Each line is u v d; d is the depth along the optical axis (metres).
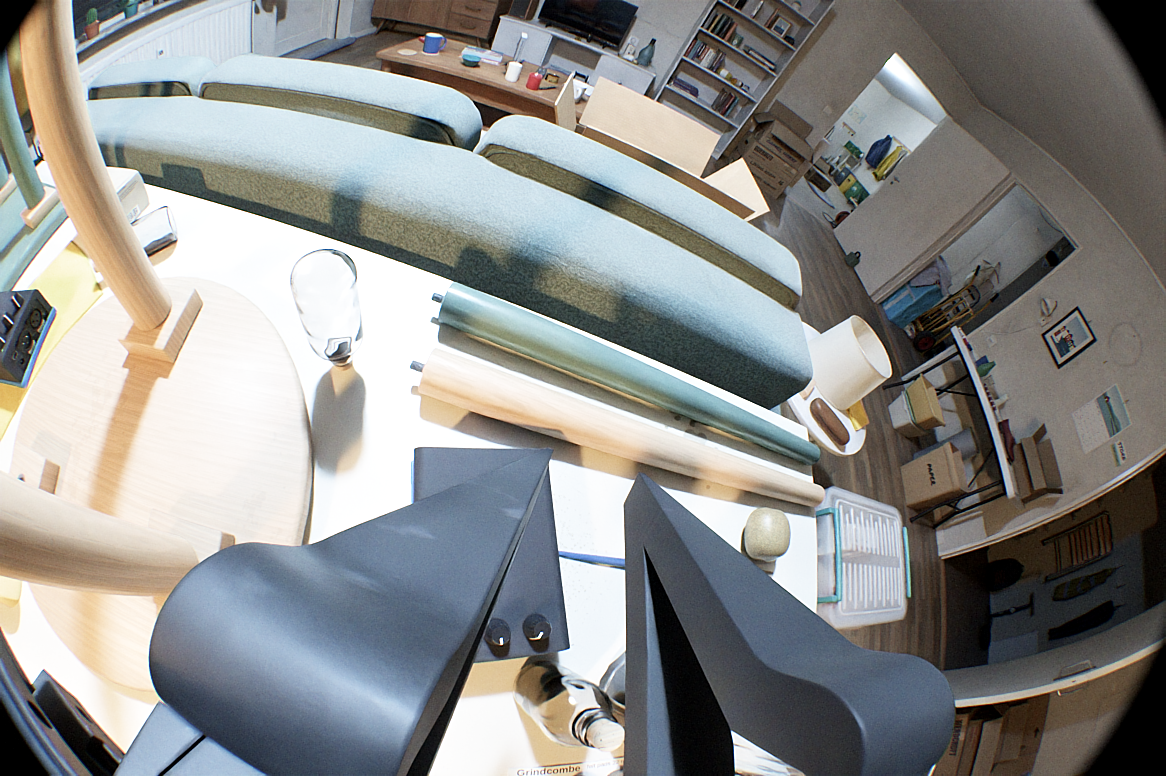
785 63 2.112
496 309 0.287
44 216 0.125
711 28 2.066
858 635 1.165
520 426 0.273
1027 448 1.111
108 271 0.109
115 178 0.174
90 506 0.109
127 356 0.161
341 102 0.346
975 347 1.682
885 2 1.362
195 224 0.248
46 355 0.124
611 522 0.275
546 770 0.167
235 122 0.295
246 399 0.196
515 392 0.261
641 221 0.438
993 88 1.122
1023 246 2.027
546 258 0.372
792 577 0.307
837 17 1.715
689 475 0.307
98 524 0.062
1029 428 1.275
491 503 0.054
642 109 0.821
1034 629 1.173
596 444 0.279
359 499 0.219
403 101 0.351
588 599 0.241
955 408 1.945
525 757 0.170
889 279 2.817
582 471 0.287
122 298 0.129
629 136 0.864
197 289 0.208
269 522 0.172
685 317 0.405
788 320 0.473
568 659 0.215
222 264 0.246
